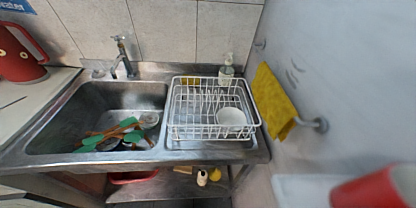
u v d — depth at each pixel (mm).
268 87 484
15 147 526
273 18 590
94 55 806
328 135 348
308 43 410
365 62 282
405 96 236
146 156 526
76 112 726
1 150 531
